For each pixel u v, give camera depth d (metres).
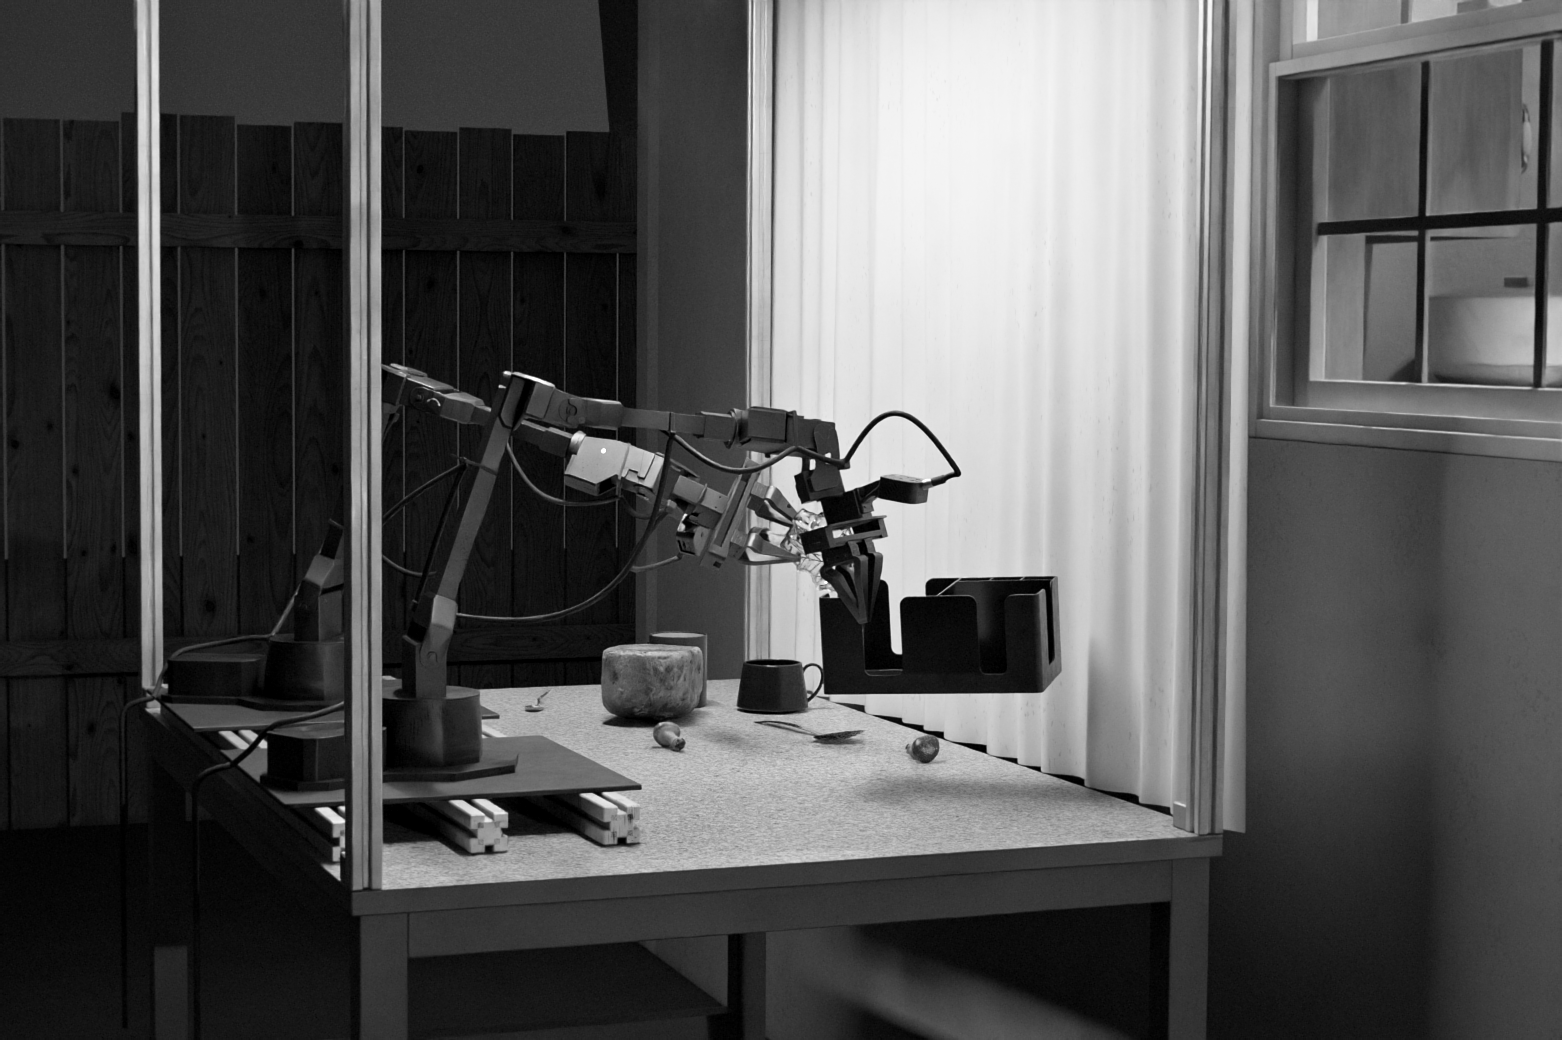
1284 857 3.202
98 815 7.293
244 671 3.572
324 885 2.736
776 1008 4.898
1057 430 3.326
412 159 7.454
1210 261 2.903
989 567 3.552
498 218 7.540
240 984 5.327
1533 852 2.737
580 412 3.049
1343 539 3.068
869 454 3.870
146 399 3.862
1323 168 3.131
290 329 7.373
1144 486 3.134
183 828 3.892
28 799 7.228
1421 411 2.949
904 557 3.768
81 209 7.179
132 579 7.283
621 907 2.728
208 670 3.573
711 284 5.185
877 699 3.850
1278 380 3.234
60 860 6.810
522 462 7.607
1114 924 3.623
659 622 5.534
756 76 4.151
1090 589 3.254
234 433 7.344
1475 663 2.828
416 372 3.575
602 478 3.489
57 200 7.155
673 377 5.420
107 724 7.285
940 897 2.850
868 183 3.881
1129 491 3.189
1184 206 3.040
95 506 7.239
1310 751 3.143
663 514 3.496
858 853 2.831
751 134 4.161
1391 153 2.996
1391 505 2.974
